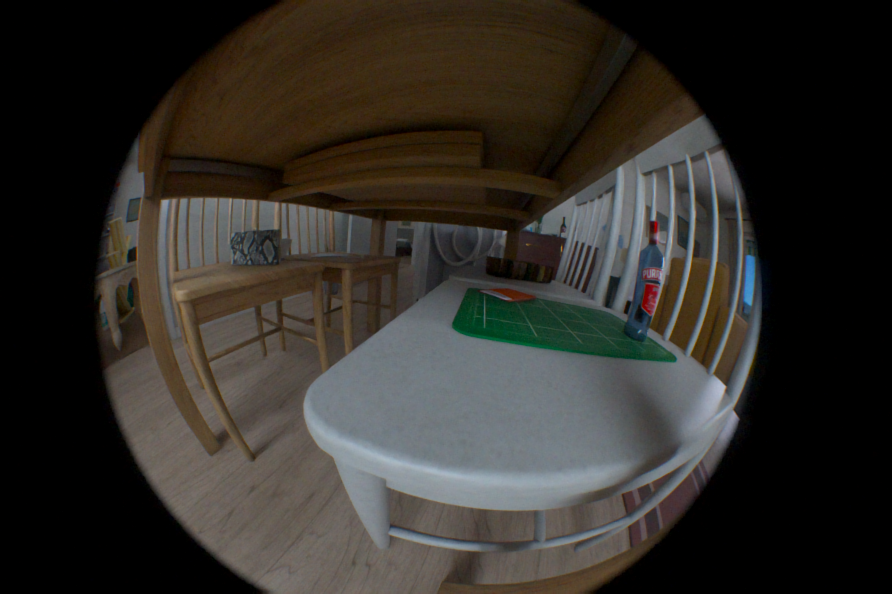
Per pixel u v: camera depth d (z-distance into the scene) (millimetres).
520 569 113
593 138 123
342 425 68
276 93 116
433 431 72
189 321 192
